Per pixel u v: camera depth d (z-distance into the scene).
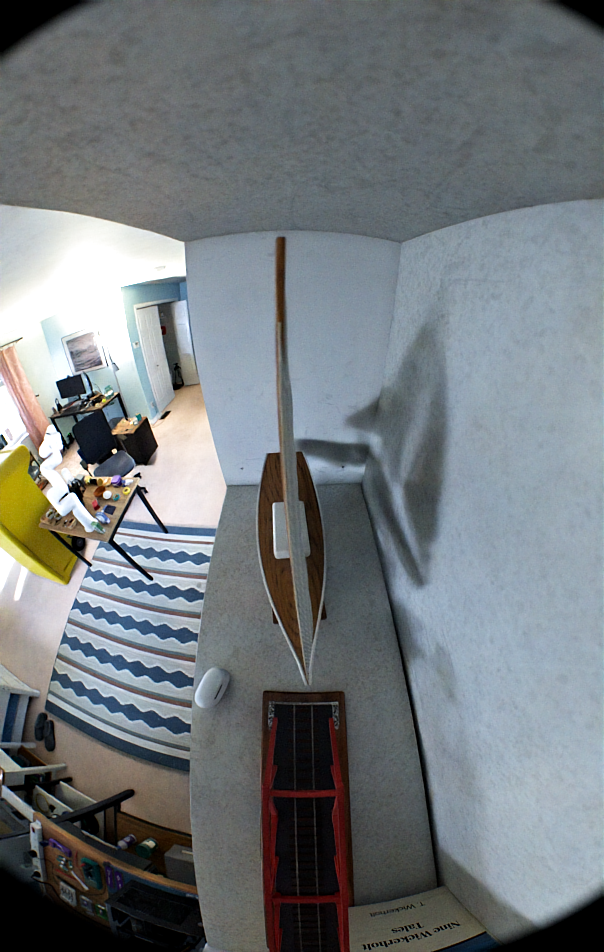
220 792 0.079
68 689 0.625
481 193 0.059
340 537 0.379
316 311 0.269
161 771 0.458
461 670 0.124
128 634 1.182
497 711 0.074
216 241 0.191
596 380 0.054
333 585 0.314
